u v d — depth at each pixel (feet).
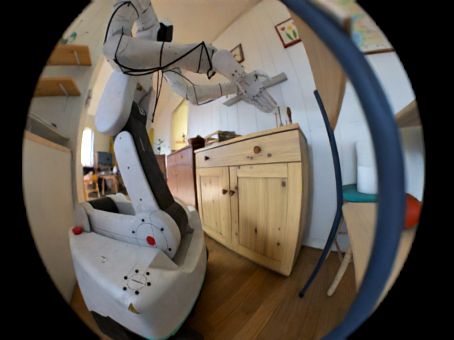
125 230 0.772
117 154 0.885
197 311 0.888
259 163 1.645
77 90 1.050
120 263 0.478
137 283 0.380
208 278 1.522
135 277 0.417
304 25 0.236
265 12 2.103
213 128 4.400
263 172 1.596
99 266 0.363
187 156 3.319
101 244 0.576
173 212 1.056
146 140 1.181
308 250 1.783
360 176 0.823
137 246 0.721
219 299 1.104
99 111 0.759
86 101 1.421
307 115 1.990
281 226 1.388
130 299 0.269
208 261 1.968
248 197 1.822
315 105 1.826
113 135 0.912
